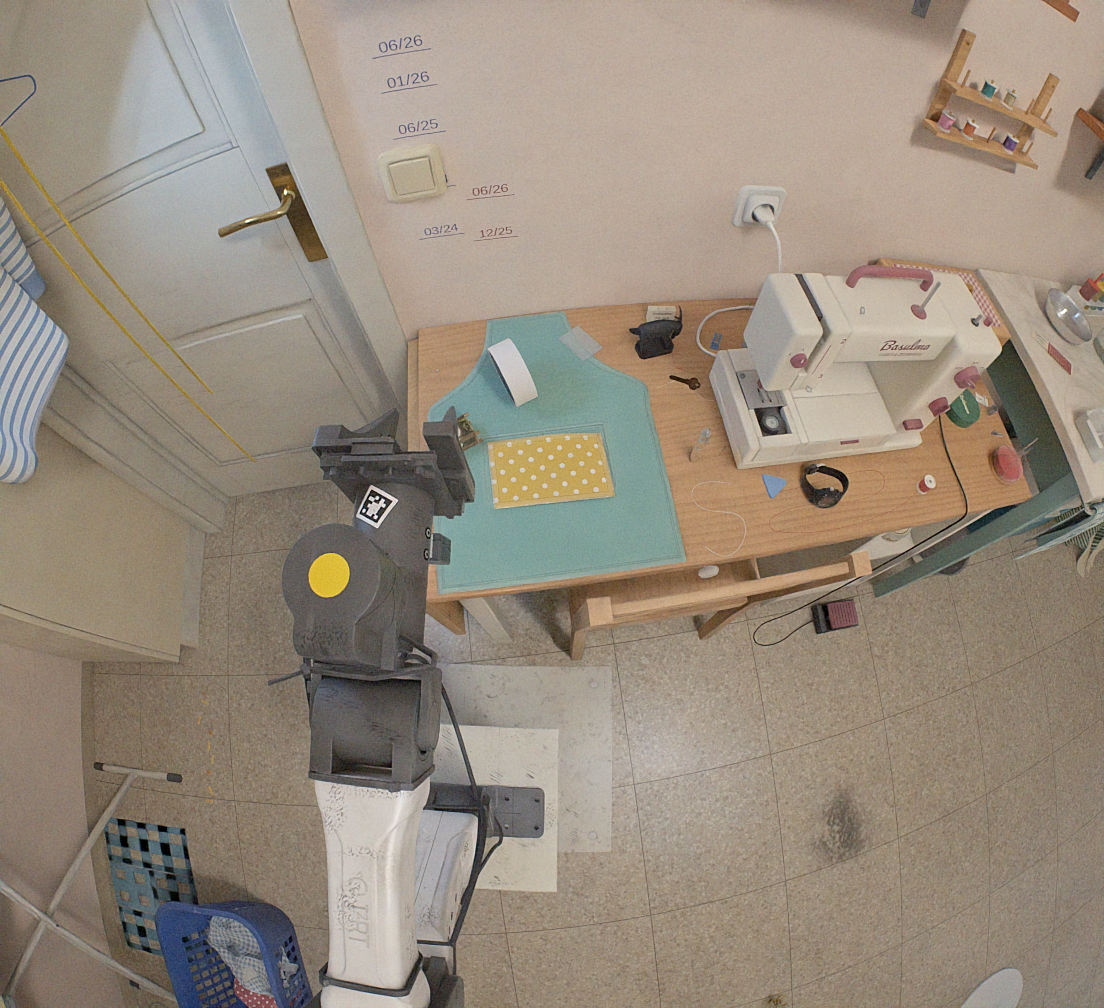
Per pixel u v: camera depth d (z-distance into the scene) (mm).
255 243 778
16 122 385
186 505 1415
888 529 735
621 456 796
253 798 1282
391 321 870
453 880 405
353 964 227
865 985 955
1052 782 1118
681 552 736
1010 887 994
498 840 619
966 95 427
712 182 675
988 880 1027
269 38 383
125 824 1211
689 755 1315
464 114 545
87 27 324
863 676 1360
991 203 652
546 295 881
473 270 805
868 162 618
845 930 1053
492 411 835
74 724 1249
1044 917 897
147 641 1213
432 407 842
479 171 631
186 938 1066
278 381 1154
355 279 765
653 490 773
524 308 906
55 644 1034
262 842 1228
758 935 1084
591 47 473
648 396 835
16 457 485
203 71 468
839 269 852
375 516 338
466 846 462
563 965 1088
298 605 252
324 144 535
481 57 474
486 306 888
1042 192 595
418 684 311
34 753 1025
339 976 224
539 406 835
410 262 768
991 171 585
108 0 305
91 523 1053
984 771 1188
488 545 751
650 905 1152
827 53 456
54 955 715
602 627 1055
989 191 627
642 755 1323
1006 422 1587
